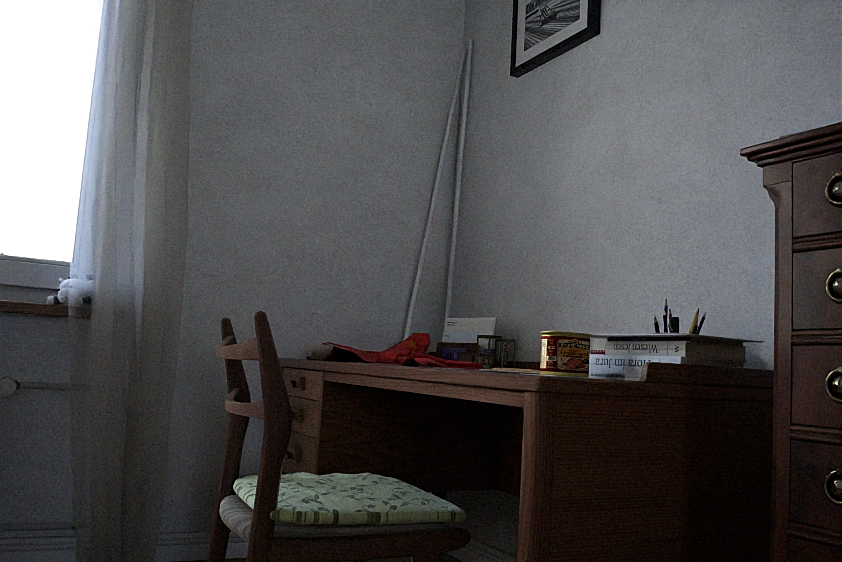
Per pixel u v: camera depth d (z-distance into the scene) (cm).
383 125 279.3
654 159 196.2
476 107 283.4
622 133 208.5
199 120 247.6
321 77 269.0
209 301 245.2
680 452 128.4
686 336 132.1
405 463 209.4
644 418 125.0
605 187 212.7
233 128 252.8
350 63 274.7
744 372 136.2
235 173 252.1
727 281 171.1
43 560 214.5
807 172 107.0
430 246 285.1
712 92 180.6
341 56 273.3
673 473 127.3
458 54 297.0
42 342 221.3
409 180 282.8
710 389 131.8
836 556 97.0
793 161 109.4
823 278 103.1
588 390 119.0
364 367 174.6
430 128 288.7
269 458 134.6
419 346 240.4
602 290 209.4
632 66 207.4
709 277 175.9
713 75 180.8
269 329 136.6
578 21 227.4
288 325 257.1
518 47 256.4
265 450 134.7
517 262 248.4
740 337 166.3
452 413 217.5
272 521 134.1
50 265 223.9
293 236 260.1
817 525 99.9
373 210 275.0
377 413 206.6
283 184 259.7
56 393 222.1
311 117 266.2
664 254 189.7
